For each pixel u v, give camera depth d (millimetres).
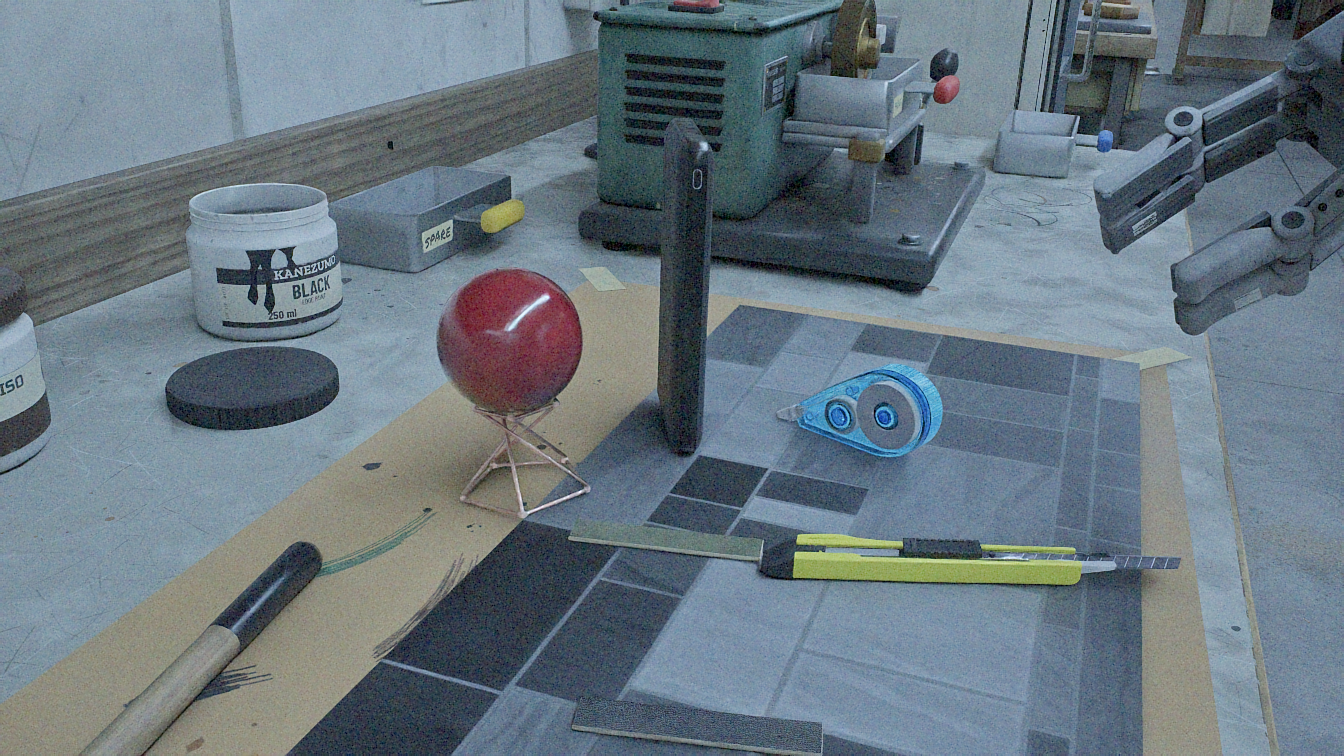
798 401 587
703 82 778
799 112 824
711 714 356
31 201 648
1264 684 392
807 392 598
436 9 1041
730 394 592
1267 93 515
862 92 803
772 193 842
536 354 446
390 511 476
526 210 935
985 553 437
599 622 403
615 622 404
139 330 660
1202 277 488
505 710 359
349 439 538
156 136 755
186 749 342
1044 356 656
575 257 818
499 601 414
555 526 464
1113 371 638
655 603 415
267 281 633
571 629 399
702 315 496
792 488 500
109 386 586
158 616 404
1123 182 522
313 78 895
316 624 402
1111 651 397
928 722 359
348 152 914
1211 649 405
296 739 348
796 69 850
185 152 781
